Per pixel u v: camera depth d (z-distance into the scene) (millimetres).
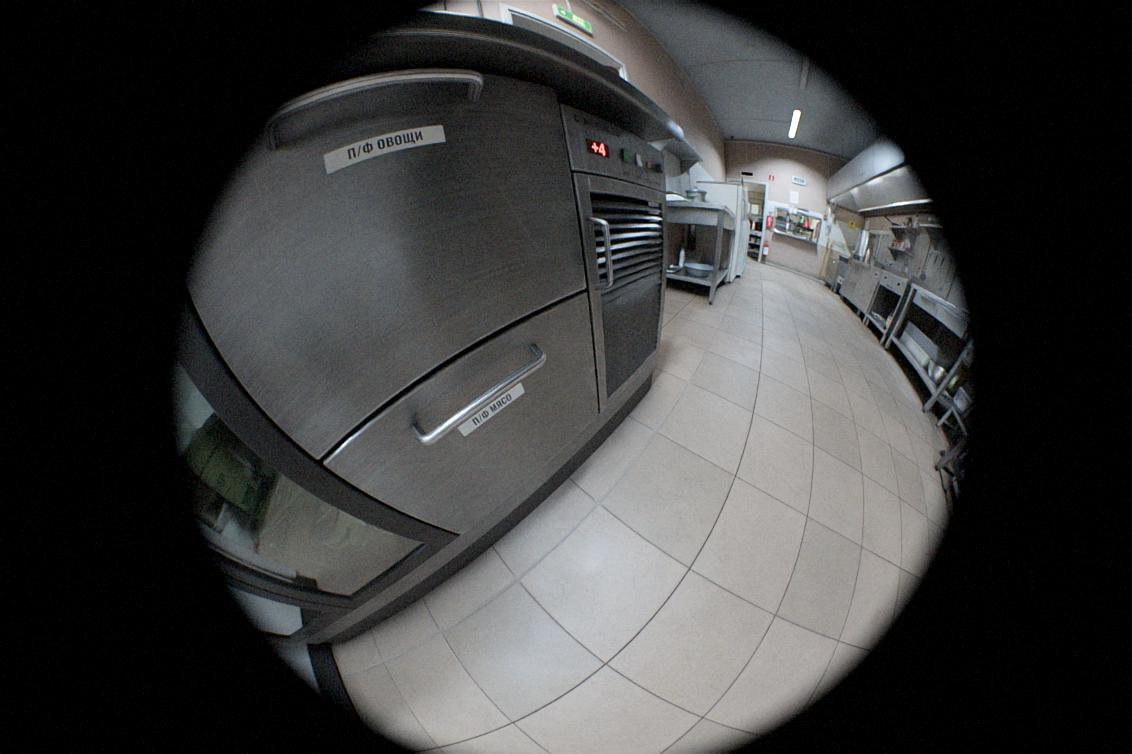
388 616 215
